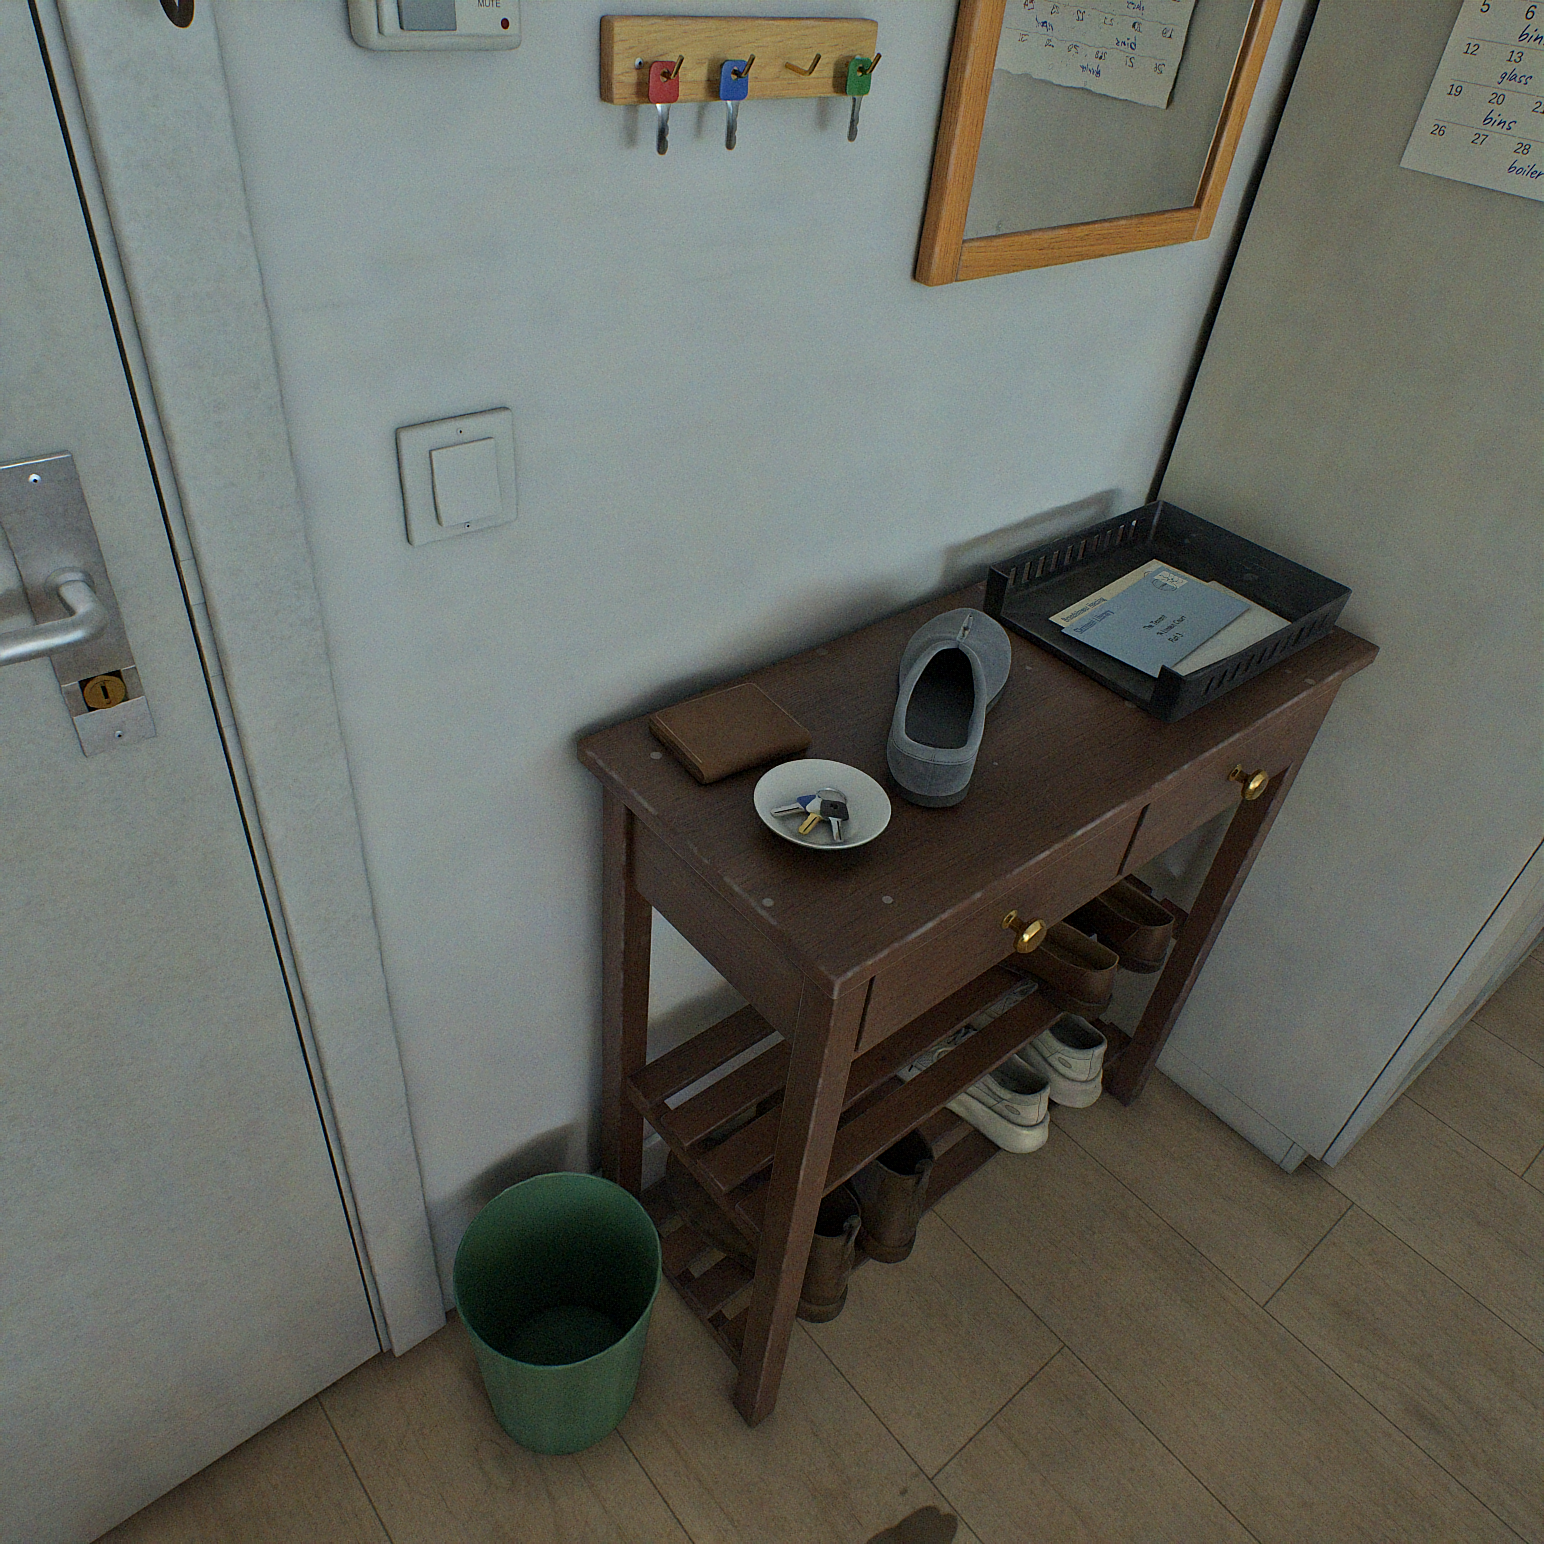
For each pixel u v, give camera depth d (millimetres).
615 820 1017
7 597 639
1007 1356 1407
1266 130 1184
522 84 673
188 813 788
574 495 857
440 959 1037
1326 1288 1515
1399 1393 1416
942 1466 1304
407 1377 1325
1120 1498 1295
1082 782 995
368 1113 1064
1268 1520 1291
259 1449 1253
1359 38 1086
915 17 827
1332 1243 1567
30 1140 848
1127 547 1339
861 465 1051
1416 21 1047
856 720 1035
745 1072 1260
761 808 895
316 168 625
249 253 612
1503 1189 1660
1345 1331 1472
